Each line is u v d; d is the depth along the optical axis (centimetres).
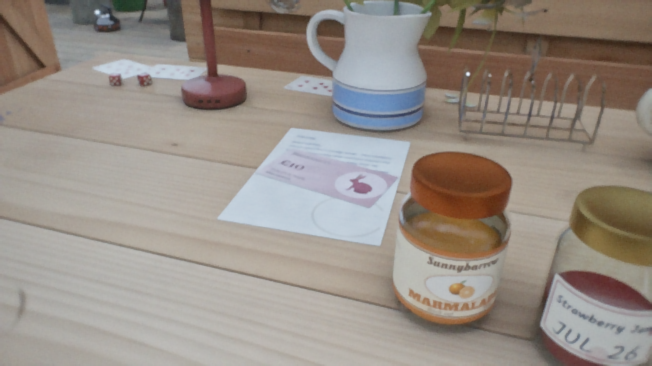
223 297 37.0
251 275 39.4
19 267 39.7
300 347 33.0
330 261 40.7
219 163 55.1
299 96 73.2
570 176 53.3
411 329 34.4
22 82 216.9
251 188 50.4
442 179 31.2
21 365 31.5
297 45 119.4
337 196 49.1
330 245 42.5
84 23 433.3
